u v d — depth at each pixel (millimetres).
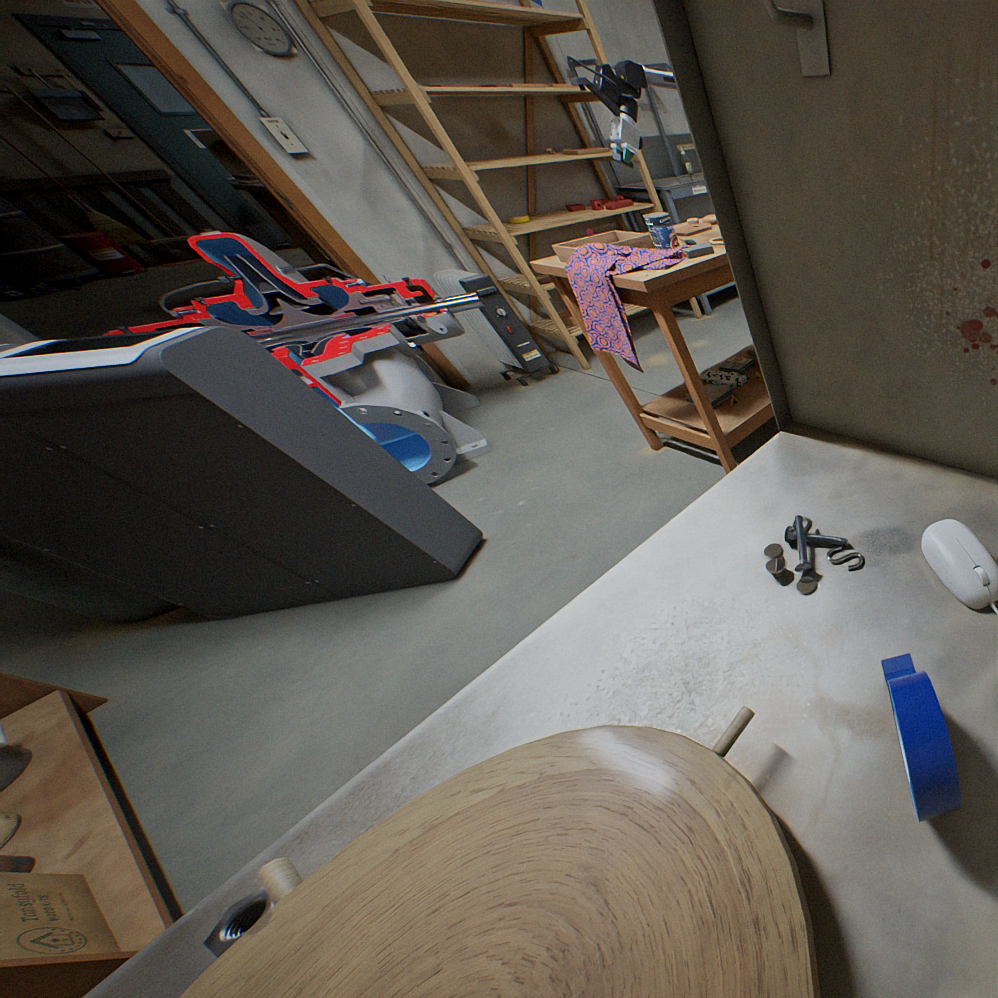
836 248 450
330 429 1219
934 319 453
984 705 354
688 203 3074
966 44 301
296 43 1822
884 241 422
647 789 277
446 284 2305
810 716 352
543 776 284
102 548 1186
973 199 361
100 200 4840
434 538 1465
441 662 1311
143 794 1072
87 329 3616
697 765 286
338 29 1898
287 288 1757
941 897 270
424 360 2508
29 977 664
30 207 4550
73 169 4681
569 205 2677
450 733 349
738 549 487
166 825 1023
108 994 249
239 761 1122
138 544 1200
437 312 1982
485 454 2117
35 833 935
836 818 301
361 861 254
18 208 4504
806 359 578
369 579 1460
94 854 905
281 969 222
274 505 1205
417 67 2120
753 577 458
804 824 299
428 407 1917
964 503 533
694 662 389
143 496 1112
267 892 248
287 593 1427
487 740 345
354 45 1946
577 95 2553
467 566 1590
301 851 295
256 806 1046
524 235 2682
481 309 2303
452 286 2299
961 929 259
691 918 232
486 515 1791
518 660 395
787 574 459
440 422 1981
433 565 1476
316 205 1987
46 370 899
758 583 452
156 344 946
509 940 228
